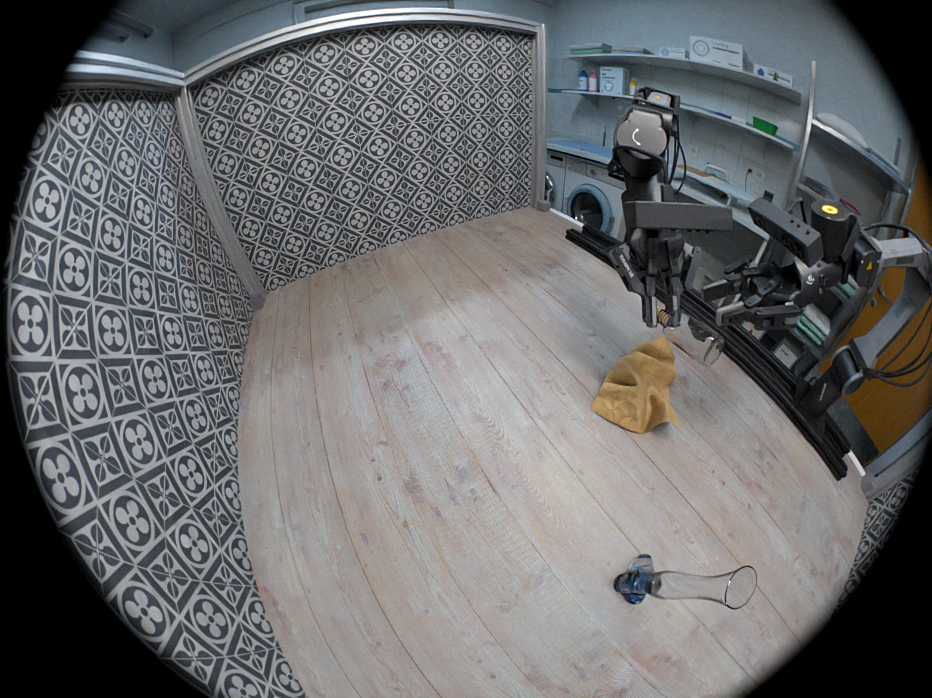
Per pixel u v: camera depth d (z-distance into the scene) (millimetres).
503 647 134
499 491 302
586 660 99
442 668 108
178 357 252
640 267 299
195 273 355
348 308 598
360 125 561
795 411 242
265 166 489
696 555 171
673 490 258
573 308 557
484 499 295
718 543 169
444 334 523
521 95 702
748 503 192
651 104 247
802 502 130
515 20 486
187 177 328
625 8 984
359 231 743
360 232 747
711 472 257
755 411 304
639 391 335
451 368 461
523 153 848
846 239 89
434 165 735
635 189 265
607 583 183
